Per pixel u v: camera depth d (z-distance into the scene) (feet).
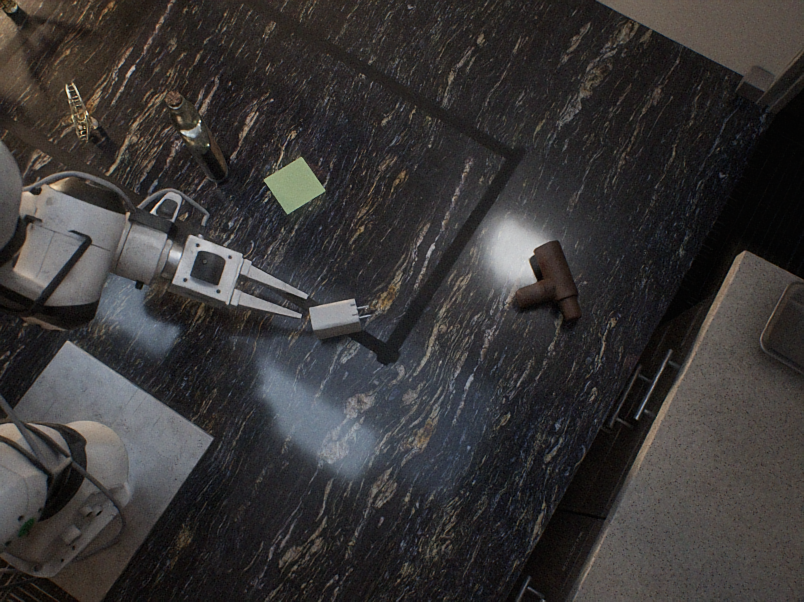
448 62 3.873
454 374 3.427
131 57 3.883
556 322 3.493
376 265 3.572
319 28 3.930
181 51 3.893
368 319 3.499
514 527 3.244
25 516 2.137
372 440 3.346
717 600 3.069
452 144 3.745
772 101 3.750
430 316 3.502
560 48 3.893
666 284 3.543
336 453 3.331
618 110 3.794
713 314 3.401
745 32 3.588
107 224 2.599
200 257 3.010
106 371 3.392
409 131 3.766
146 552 3.220
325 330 3.291
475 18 3.944
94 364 3.401
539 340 3.470
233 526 3.248
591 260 3.576
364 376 3.425
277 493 3.285
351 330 3.393
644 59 3.874
